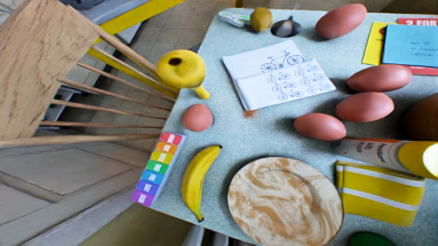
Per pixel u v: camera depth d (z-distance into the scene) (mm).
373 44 220
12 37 165
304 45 239
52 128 1033
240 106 226
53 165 555
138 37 1315
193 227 236
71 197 394
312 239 156
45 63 199
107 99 1174
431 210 160
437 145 100
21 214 310
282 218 174
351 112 162
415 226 159
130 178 569
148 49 1258
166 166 191
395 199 154
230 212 188
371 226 164
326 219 160
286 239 160
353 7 180
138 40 1305
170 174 212
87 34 227
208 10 1283
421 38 207
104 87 1212
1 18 630
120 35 1138
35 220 303
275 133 207
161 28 1305
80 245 268
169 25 1301
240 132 215
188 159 215
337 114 185
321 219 161
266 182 187
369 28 231
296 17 256
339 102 189
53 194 401
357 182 172
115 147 949
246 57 234
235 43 260
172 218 389
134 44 1298
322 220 161
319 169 187
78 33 216
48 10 180
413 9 418
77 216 319
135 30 1252
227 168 203
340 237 165
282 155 198
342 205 159
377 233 162
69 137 246
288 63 226
